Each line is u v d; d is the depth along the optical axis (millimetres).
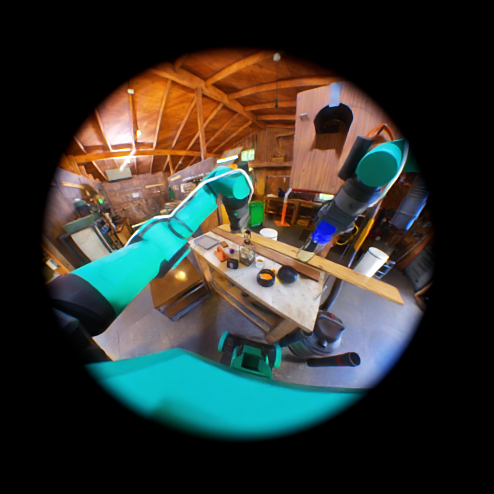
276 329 618
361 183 148
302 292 509
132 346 735
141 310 1109
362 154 125
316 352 473
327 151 436
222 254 750
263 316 917
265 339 904
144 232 195
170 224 240
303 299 474
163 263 203
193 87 1061
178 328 987
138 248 159
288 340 629
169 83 901
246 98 1550
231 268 691
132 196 3872
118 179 2074
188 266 1293
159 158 3263
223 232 1131
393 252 1484
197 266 1898
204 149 1791
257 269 682
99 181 2517
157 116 1528
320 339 482
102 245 1090
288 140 2635
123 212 3794
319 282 549
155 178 4311
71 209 939
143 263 151
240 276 637
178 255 230
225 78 1020
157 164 3622
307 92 320
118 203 3490
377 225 1790
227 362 648
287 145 2739
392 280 1178
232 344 721
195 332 968
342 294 1205
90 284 69
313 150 481
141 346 758
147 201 4450
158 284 1031
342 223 248
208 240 1027
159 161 3467
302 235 2809
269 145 3091
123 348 694
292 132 2291
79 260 827
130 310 1080
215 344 876
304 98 347
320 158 479
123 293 103
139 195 4101
